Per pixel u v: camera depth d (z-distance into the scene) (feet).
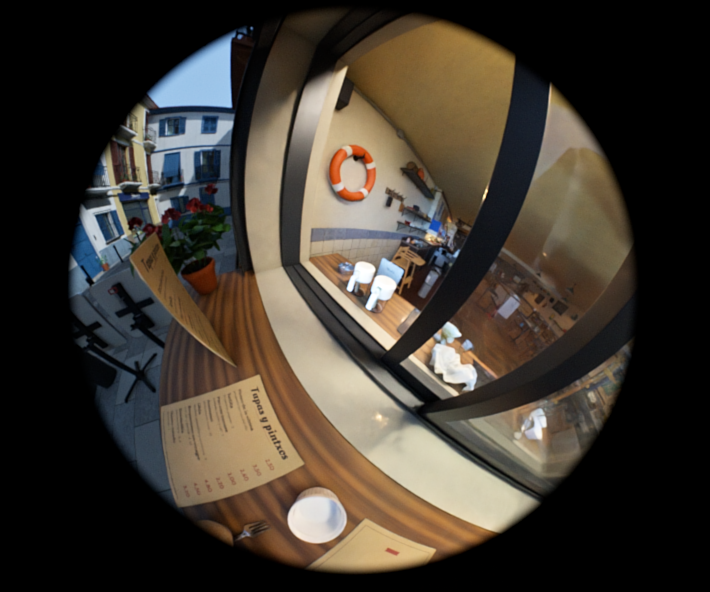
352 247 5.497
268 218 1.282
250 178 0.817
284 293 1.429
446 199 9.033
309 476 0.231
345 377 0.858
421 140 2.746
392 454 0.397
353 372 0.905
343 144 2.264
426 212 8.687
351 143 2.224
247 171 0.742
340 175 2.985
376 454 0.400
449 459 0.290
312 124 0.699
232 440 0.236
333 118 1.527
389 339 1.249
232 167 0.653
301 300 1.413
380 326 1.374
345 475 0.270
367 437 0.500
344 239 4.888
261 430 0.371
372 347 1.096
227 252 7.497
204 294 0.961
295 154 0.890
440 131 1.813
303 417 0.542
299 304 1.358
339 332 1.157
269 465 0.213
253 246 1.345
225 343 0.726
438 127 1.677
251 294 1.259
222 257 6.787
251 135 0.490
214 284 1.076
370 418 0.617
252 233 1.239
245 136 0.499
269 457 0.254
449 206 10.808
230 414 0.355
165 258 0.285
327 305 1.400
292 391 0.667
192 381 0.357
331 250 4.783
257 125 0.443
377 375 0.881
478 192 4.373
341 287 1.785
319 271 1.990
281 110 0.438
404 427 0.563
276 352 0.865
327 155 2.305
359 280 1.531
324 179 2.797
